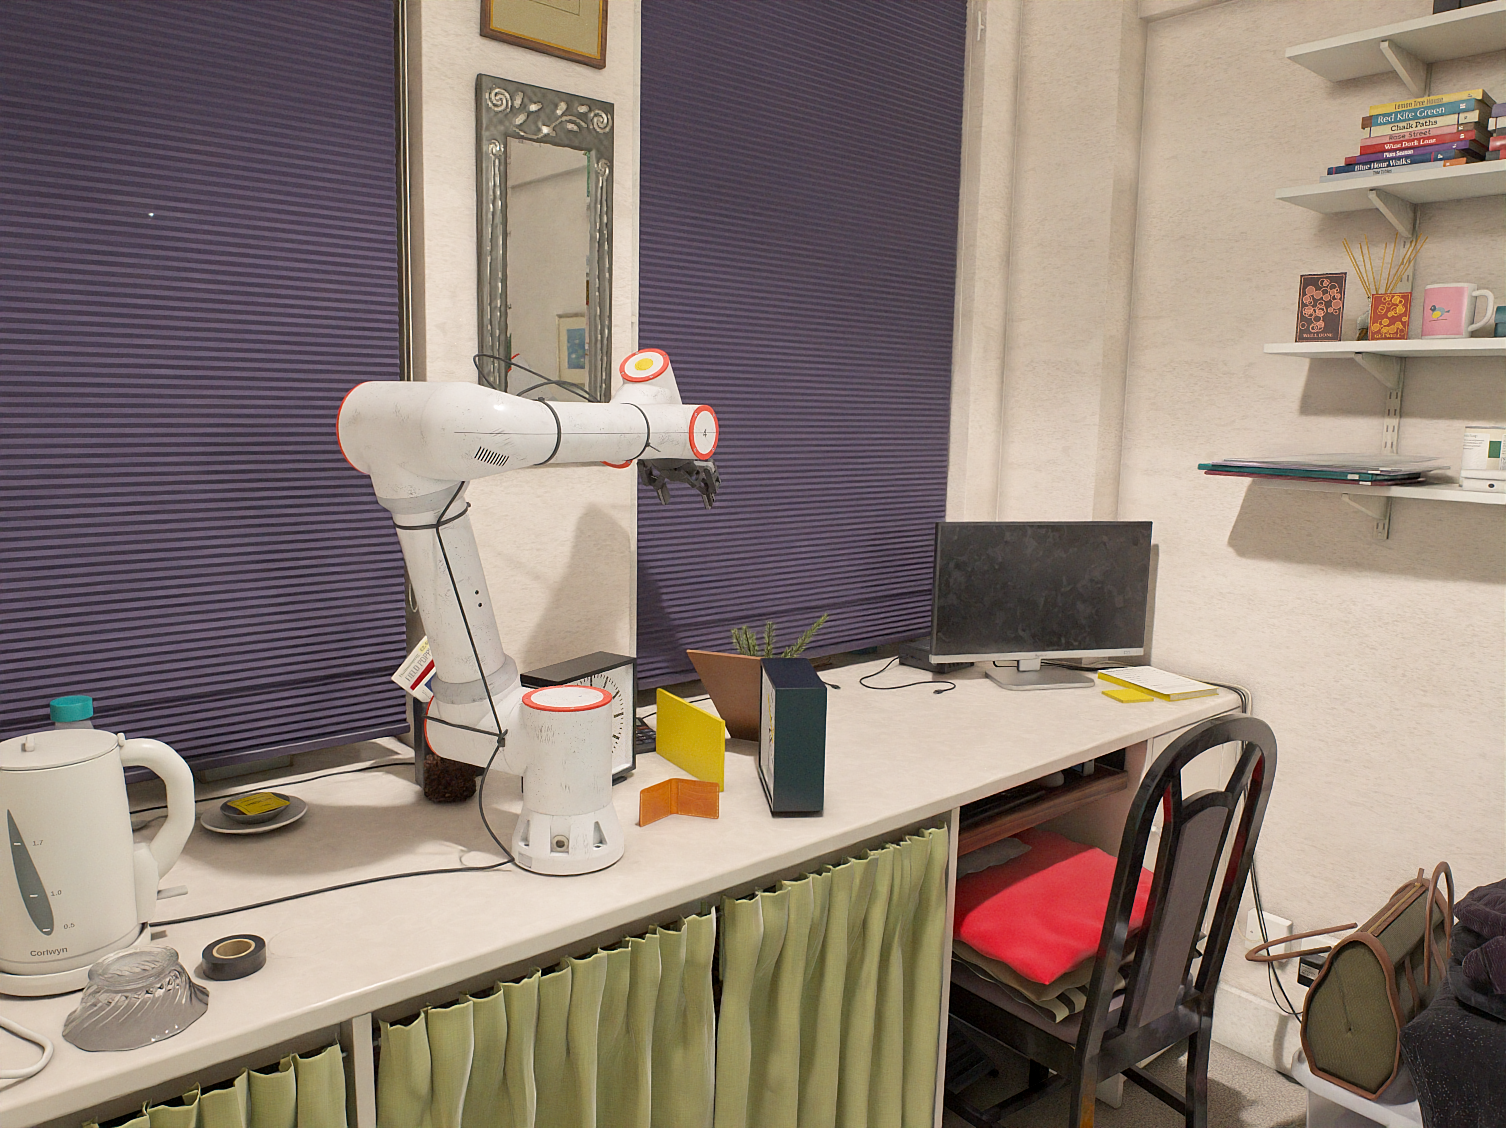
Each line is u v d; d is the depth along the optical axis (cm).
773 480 221.9
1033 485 257.3
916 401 247.0
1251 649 229.7
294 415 158.5
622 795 162.3
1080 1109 167.5
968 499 258.1
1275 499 223.4
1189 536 238.9
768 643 199.0
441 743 142.5
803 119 215.1
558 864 133.3
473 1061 115.8
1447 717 200.9
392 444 122.3
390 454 123.3
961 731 198.0
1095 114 236.8
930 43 235.7
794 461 224.9
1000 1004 180.2
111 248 140.6
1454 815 201.1
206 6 144.3
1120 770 209.6
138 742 110.9
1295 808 224.7
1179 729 213.3
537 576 184.4
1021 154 252.6
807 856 146.6
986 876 189.8
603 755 136.1
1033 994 166.4
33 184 134.1
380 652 171.7
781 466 222.9
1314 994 187.0
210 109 146.1
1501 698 193.7
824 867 150.2
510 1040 118.4
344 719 169.7
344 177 158.9
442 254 166.5
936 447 253.6
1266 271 221.1
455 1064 113.3
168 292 145.7
